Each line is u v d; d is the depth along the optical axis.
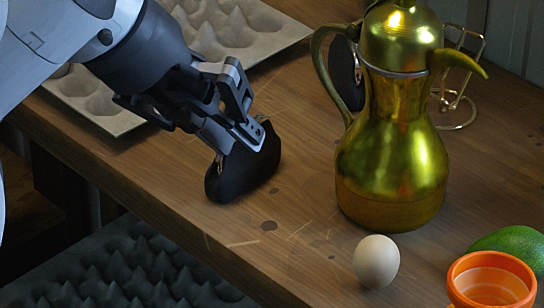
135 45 1.090
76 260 2.163
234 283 1.498
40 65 0.964
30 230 2.476
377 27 1.310
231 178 1.436
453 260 1.392
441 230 1.427
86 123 1.559
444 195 1.471
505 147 1.538
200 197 1.462
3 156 2.639
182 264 2.186
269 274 1.372
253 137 1.188
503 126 1.568
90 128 1.551
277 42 1.648
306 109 1.586
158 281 2.157
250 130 1.186
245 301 2.101
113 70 1.100
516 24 1.643
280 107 1.588
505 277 1.292
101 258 2.180
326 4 1.762
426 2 1.740
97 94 1.563
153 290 2.113
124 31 1.073
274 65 1.654
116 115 1.531
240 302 2.098
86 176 1.635
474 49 1.705
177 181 1.482
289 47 1.684
